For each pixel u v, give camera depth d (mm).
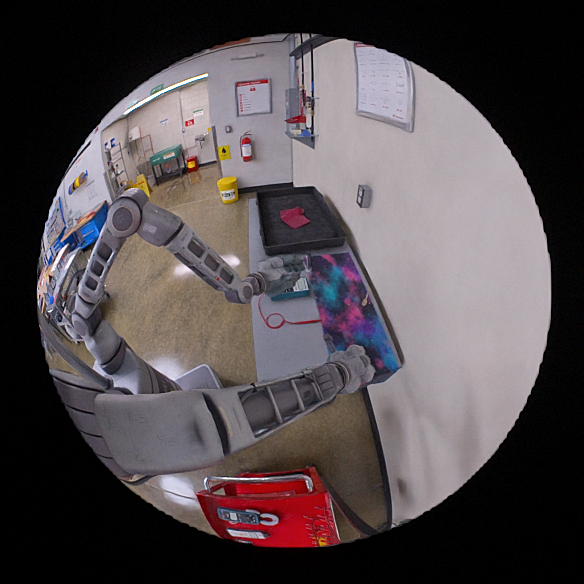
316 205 1557
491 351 365
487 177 286
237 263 2271
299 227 1372
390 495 777
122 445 84
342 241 1232
